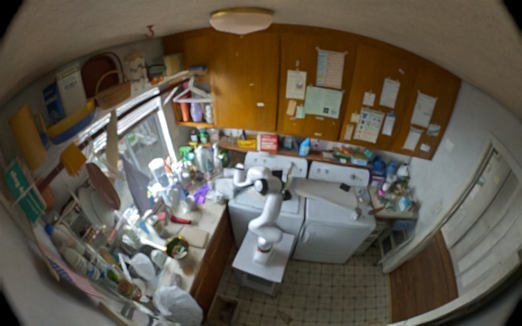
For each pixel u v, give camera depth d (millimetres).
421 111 1088
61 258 269
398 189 1655
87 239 682
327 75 1167
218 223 1470
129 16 297
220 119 1588
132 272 1028
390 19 325
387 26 428
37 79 286
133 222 1243
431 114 1064
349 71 1110
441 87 895
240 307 1573
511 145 289
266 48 1140
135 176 916
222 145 1946
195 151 1977
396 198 1625
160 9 340
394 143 1356
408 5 172
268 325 1412
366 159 1674
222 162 1916
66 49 253
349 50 1012
